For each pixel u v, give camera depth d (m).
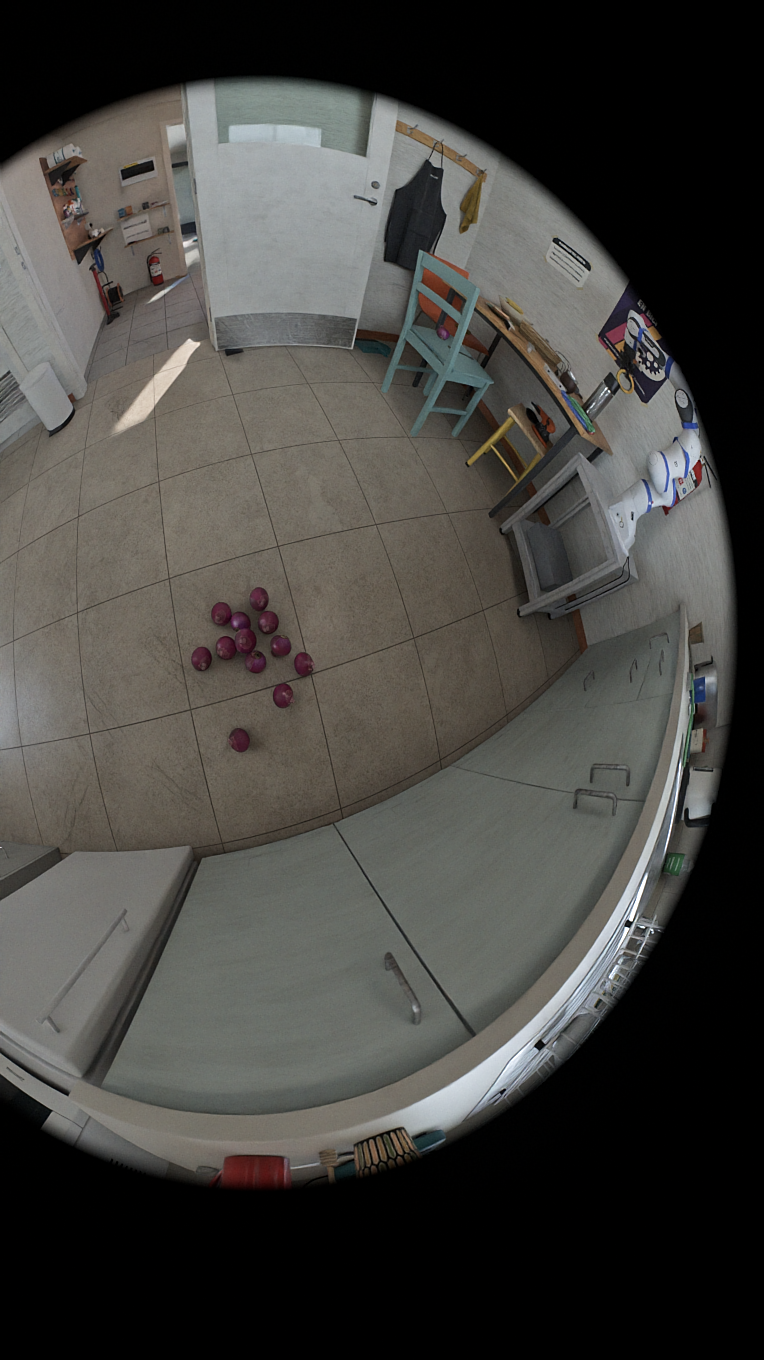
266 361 1.333
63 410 1.198
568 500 0.861
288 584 1.046
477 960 0.150
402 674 0.974
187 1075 0.092
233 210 0.513
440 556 1.067
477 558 1.068
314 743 0.934
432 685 0.963
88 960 0.240
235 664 0.990
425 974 0.180
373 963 0.243
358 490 1.128
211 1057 0.126
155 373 1.340
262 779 0.913
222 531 1.091
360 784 0.901
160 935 0.438
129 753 0.930
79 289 1.079
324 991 0.221
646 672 0.260
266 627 0.944
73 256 0.792
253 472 1.147
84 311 1.256
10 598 1.060
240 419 1.220
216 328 1.208
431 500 1.125
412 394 1.294
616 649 0.552
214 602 1.034
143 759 0.926
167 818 0.884
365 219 0.505
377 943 0.279
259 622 0.963
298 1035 0.154
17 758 0.911
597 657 0.670
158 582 1.055
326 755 0.925
